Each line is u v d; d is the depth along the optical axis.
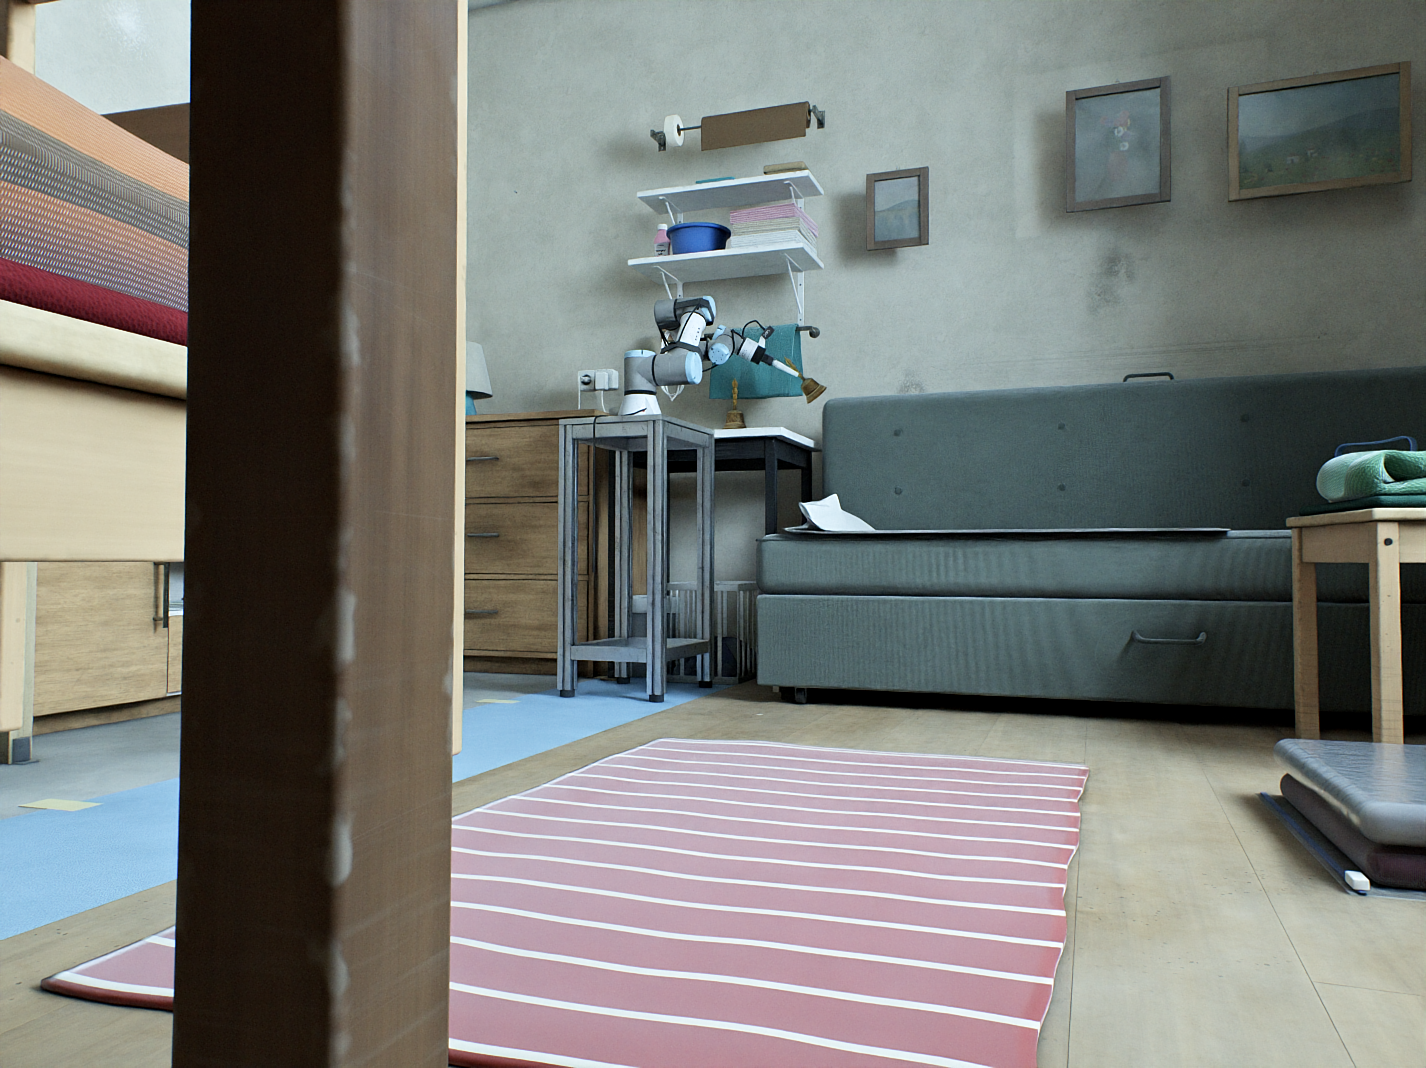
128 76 2.906
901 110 3.629
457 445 0.658
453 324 0.296
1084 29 3.435
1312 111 3.088
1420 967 0.959
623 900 1.115
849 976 0.913
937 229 3.574
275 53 0.262
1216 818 1.502
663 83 3.934
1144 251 3.352
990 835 1.375
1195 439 2.999
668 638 3.135
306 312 0.256
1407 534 1.771
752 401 3.778
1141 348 3.346
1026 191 3.480
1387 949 1.002
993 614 2.490
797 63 3.760
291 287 0.258
